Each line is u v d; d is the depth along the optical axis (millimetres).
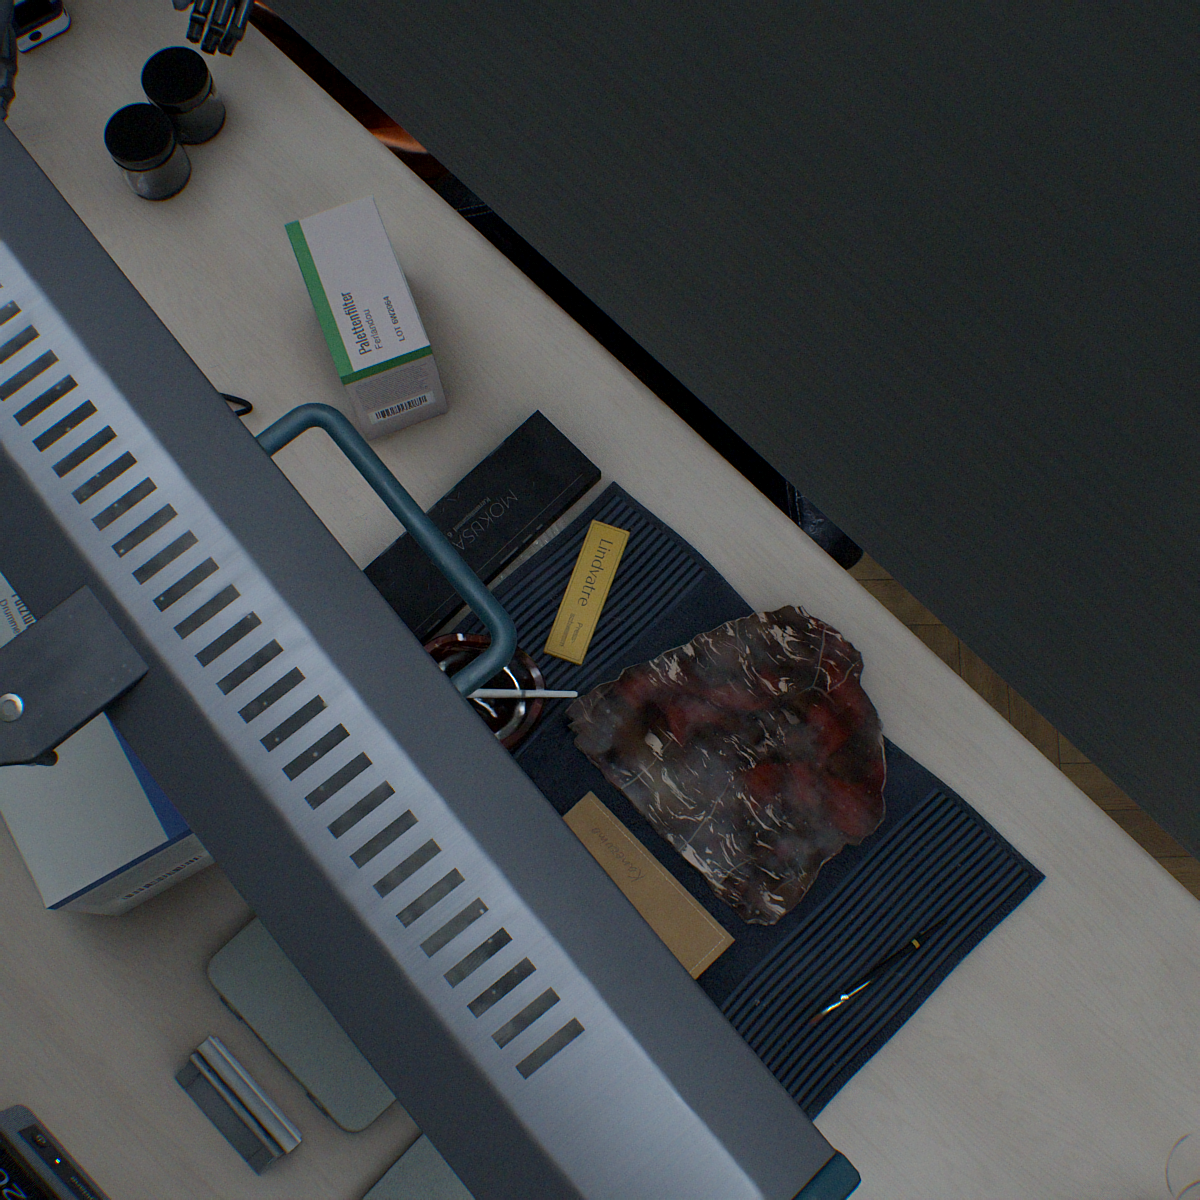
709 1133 581
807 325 100
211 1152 1193
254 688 619
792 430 117
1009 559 103
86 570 631
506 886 602
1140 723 107
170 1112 1200
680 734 1252
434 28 110
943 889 1243
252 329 1354
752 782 1243
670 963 611
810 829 1235
